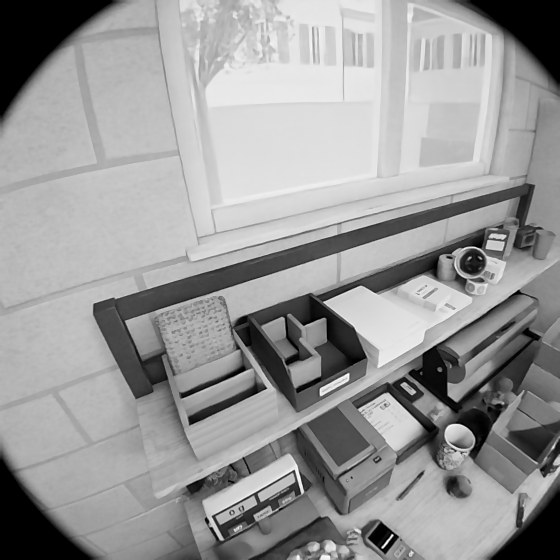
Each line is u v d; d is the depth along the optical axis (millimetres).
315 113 680
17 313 467
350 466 723
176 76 484
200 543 704
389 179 850
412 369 1180
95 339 564
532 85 981
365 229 736
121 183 479
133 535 877
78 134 416
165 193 523
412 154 896
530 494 717
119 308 504
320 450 764
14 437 540
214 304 676
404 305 792
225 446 484
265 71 582
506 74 918
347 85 688
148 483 808
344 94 695
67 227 461
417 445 879
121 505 790
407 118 826
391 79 709
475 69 884
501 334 1078
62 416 588
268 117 629
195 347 597
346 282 878
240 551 661
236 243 605
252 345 694
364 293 774
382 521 711
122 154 462
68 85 378
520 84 933
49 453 602
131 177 483
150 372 600
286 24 558
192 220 570
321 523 697
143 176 492
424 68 779
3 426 518
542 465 787
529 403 831
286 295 777
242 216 666
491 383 1101
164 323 631
